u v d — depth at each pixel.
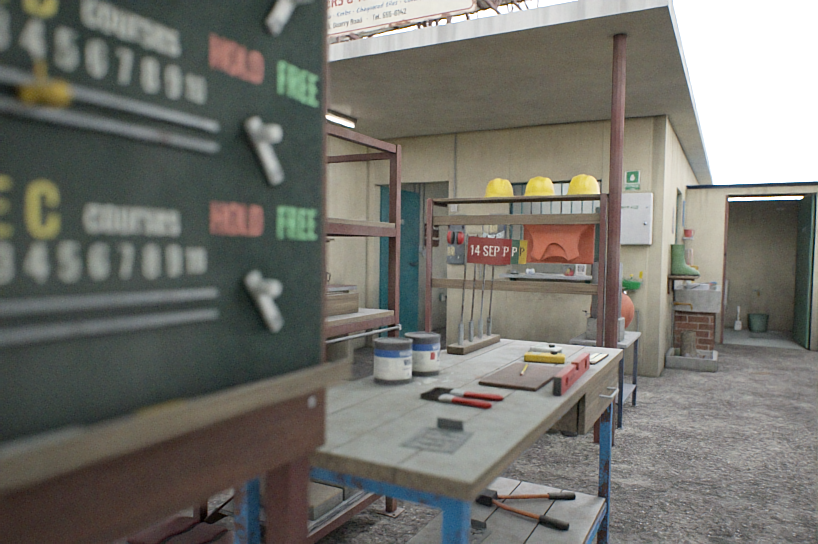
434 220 4.398
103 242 0.590
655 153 5.900
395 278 2.751
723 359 7.070
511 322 6.658
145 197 0.630
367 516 2.775
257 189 0.778
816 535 2.650
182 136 0.670
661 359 6.232
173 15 0.654
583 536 2.070
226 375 0.742
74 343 0.567
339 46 4.293
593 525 2.191
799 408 4.851
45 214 0.539
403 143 7.215
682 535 2.632
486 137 6.718
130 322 0.611
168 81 0.651
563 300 6.378
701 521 2.773
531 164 6.488
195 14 0.680
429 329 4.423
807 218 8.031
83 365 0.576
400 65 4.411
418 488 1.051
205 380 0.712
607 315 3.803
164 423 0.597
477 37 3.810
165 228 0.653
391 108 5.755
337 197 6.921
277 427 0.860
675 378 5.951
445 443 1.204
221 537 2.059
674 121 6.144
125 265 0.612
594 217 3.861
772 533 2.663
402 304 8.147
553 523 2.132
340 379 0.867
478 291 6.829
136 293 0.625
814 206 7.771
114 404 0.607
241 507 1.292
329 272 6.834
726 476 3.340
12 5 0.509
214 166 0.713
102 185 0.587
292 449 0.892
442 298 9.443
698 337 7.085
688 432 4.154
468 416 1.403
